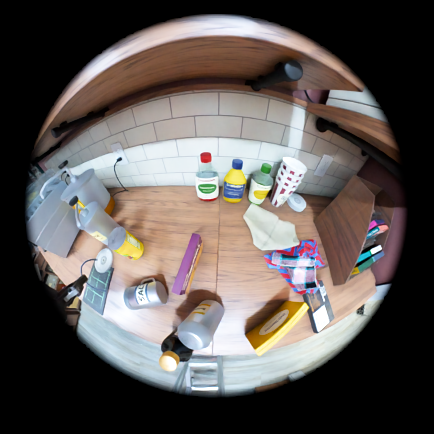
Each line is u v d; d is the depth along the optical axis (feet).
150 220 1.286
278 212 1.383
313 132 0.852
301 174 0.941
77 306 1.365
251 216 1.316
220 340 0.516
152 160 1.329
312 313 0.520
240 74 0.493
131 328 0.478
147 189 1.664
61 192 0.694
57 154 0.842
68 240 0.784
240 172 1.150
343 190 0.757
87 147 0.972
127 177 1.546
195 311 0.544
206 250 1.079
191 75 0.519
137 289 0.615
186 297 0.772
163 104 0.784
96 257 0.837
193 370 1.113
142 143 1.117
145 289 0.623
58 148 0.749
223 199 1.520
